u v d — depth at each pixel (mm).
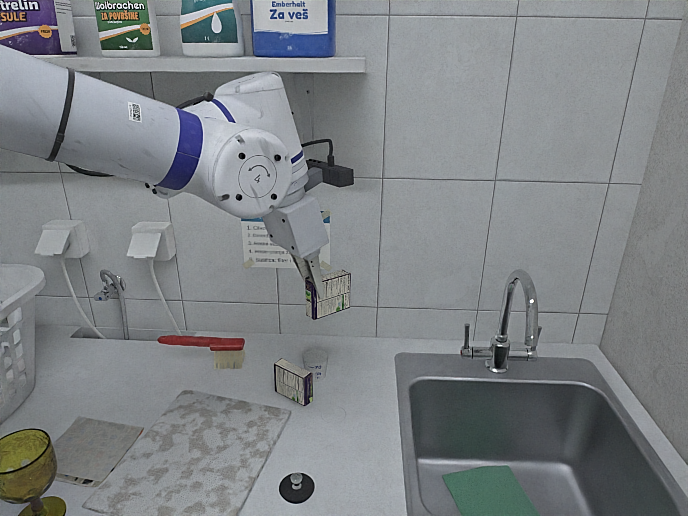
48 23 837
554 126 1008
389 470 844
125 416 962
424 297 1185
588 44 942
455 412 1112
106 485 797
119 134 441
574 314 1182
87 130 424
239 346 1094
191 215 1133
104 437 903
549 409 1095
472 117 1010
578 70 962
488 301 1180
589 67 958
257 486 810
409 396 1024
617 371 1120
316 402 1007
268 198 537
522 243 1115
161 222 1138
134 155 458
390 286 1178
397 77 987
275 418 946
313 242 771
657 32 926
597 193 1059
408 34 953
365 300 1198
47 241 1099
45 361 1128
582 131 1009
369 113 1018
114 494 780
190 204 1122
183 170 494
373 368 1116
